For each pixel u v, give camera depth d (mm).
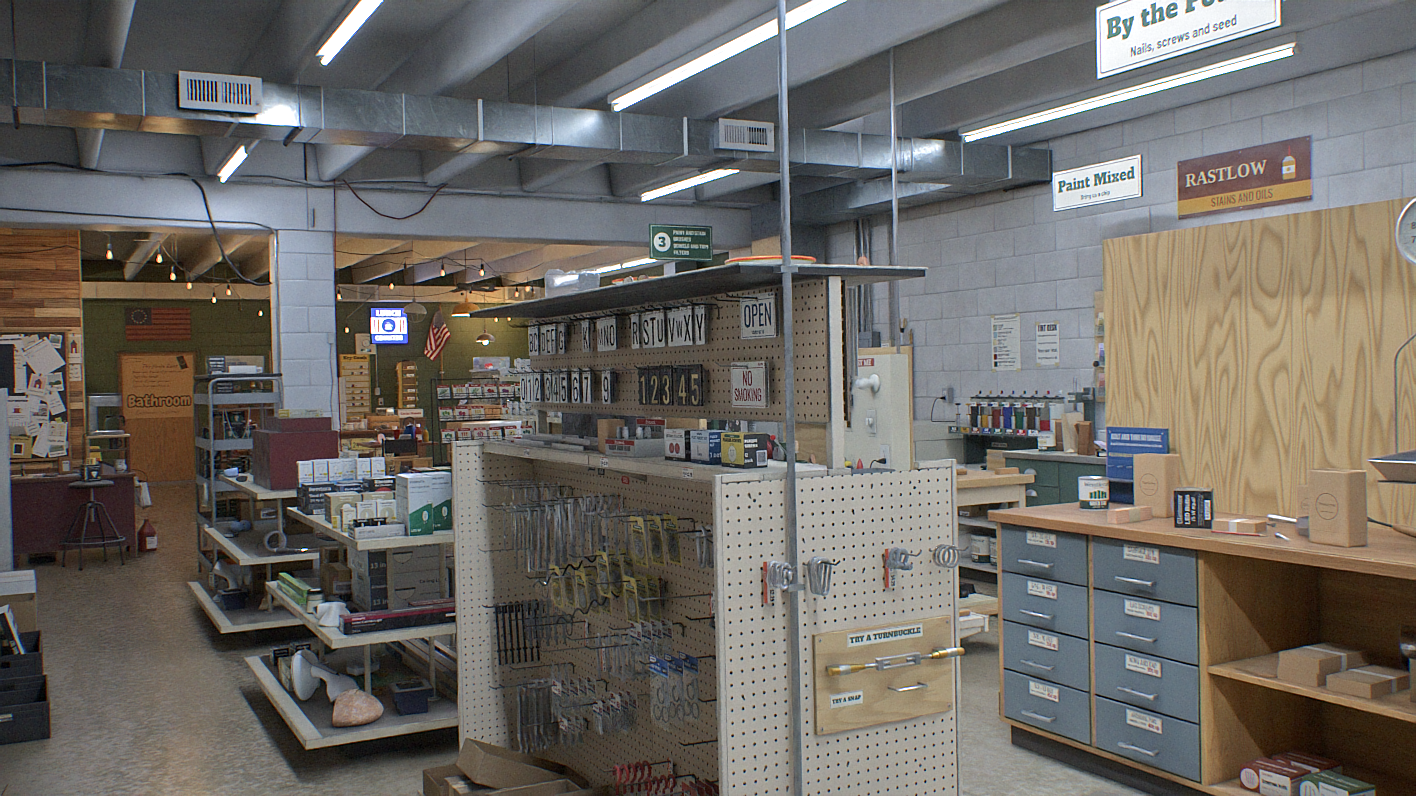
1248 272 4371
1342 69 6563
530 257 17116
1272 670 3780
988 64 6417
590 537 3461
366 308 19643
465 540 4049
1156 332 4739
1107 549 4207
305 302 9415
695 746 3159
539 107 6696
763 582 2493
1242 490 4418
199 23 6296
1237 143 7149
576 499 3655
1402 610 3880
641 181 10132
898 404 6004
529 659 4155
